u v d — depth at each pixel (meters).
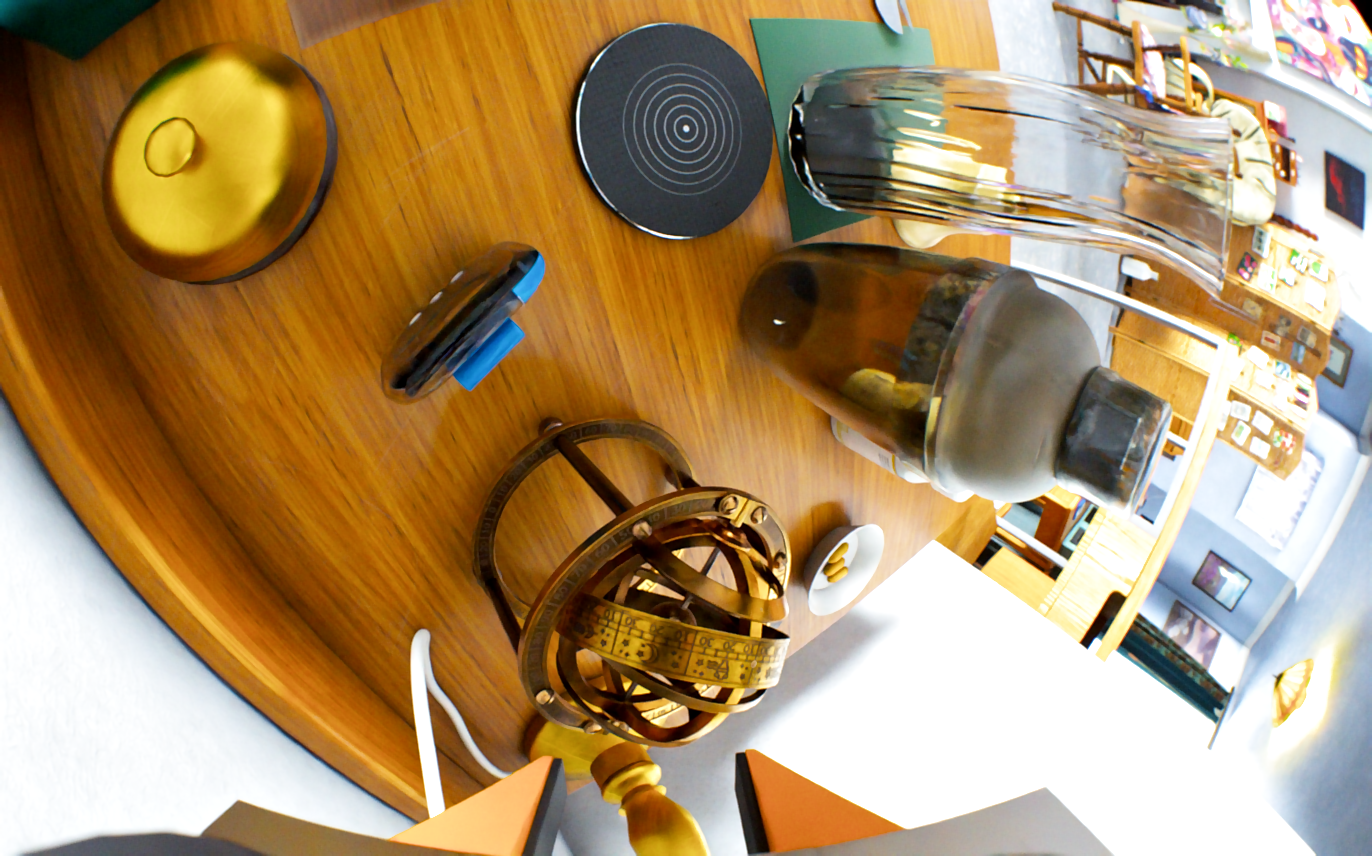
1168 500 0.692
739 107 0.202
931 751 0.503
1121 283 2.551
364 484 0.210
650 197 0.205
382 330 0.187
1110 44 1.487
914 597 0.677
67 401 0.096
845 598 0.415
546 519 0.262
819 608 0.400
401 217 0.171
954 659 0.583
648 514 0.170
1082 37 1.145
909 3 0.212
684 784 0.564
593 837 0.533
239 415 0.171
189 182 0.093
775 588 0.201
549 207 0.195
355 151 0.151
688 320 0.249
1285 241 1.178
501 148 0.175
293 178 0.118
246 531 0.190
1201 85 1.264
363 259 0.171
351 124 0.146
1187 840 0.254
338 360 0.183
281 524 0.198
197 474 0.170
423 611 0.251
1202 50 1.010
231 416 0.169
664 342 0.248
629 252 0.220
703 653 0.158
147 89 0.076
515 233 0.194
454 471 0.228
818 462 0.344
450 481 0.229
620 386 0.248
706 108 0.196
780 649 0.174
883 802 0.477
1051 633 0.552
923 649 0.611
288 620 0.201
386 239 0.172
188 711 0.124
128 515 0.115
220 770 0.122
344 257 0.167
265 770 0.147
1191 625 2.996
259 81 0.094
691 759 0.589
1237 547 2.528
